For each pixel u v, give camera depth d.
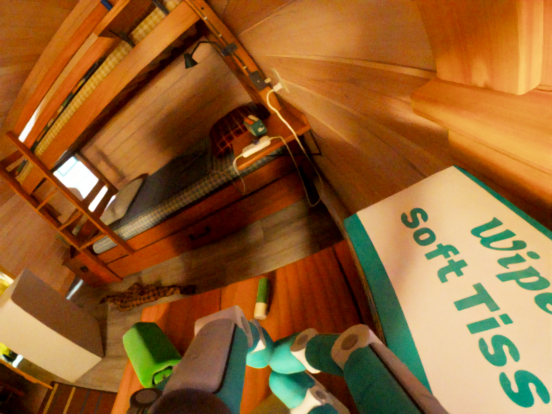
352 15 0.169
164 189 1.883
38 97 1.353
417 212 0.105
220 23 0.886
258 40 0.663
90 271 2.428
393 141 0.240
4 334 1.271
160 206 1.709
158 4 0.852
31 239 3.156
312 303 0.188
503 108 0.050
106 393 1.226
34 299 1.489
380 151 0.300
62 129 1.451
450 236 0.077
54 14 1.697
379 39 0.153
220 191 1.428
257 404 0.150
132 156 2.668
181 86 2.079
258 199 1.385
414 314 0.074
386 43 0.146
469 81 0.070
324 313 0.171
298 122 0.813
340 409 0.081
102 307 2.156
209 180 1.464
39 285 1.701
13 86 2.278
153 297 1.651
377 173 0.356
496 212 0.057
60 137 1.491
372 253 0.120
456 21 0.059
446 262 0.073
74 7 1.829
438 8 0.065
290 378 0.087
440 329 0.058
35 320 1.316
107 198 2.784
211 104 2.105
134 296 1.835
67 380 1.444
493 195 0.062
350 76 0.268
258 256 1.305
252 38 0.718
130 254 1.906
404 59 0.135
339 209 0.876
